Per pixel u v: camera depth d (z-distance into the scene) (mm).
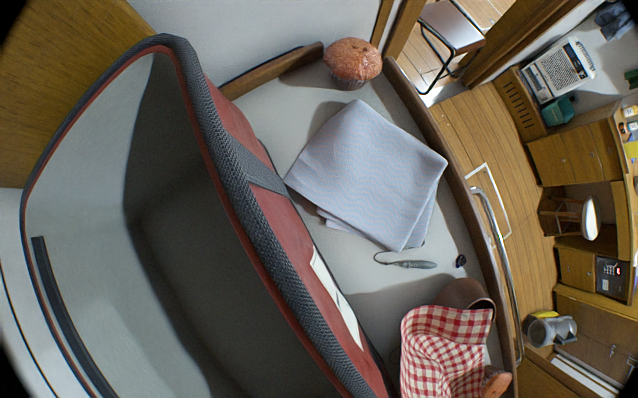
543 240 1170
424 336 267
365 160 268
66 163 102
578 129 680
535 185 1188
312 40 280
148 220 268
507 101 1176
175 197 269
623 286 476
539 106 968
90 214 170
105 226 194
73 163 108
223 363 258
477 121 1206
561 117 816
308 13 222
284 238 115
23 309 66
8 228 77
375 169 272
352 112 256
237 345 260
